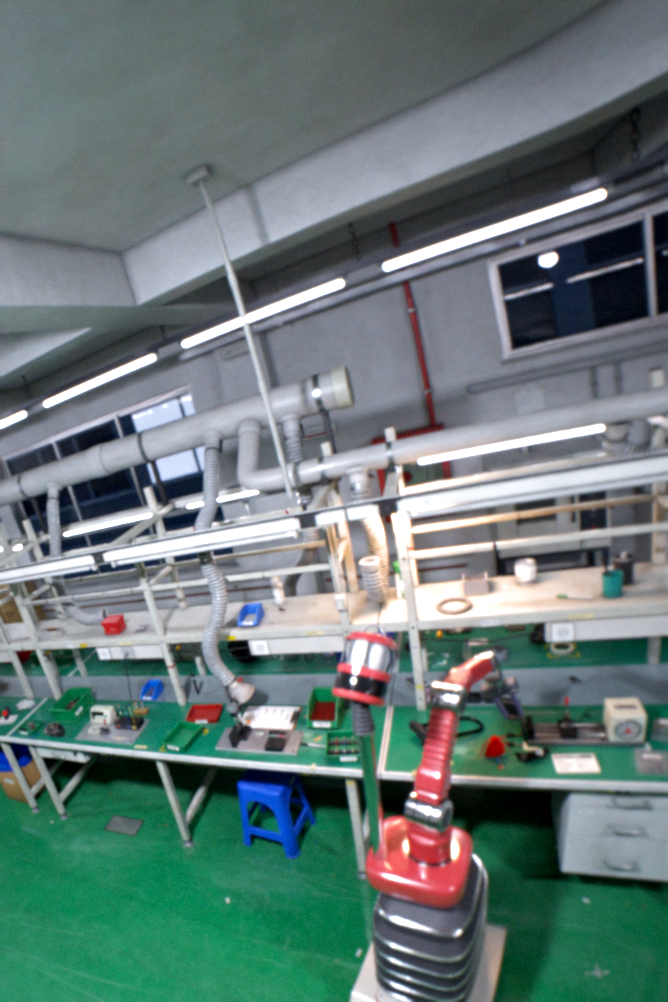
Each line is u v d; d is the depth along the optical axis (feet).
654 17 4.294
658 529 5.165
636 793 5.286
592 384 11.215
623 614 5.721
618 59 4.487
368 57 4.305
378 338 13.782
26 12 2.816
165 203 7.035
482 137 5.386
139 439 10.249
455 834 5.552
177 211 7.498
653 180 8.992
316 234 7.634
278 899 8.558
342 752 7.668
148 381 18.261
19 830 12.828
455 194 10.605
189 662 12.380
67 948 9.132
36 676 14.871
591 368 11.169
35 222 6.318
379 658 4.879
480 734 6.921
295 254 12.986
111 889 10.110
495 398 12.778
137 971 8.235
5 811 13.765
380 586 7.749
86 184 5.704
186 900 9.247
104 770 13.974
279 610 9.356
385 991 5.802
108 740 10.423
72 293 7.460
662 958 5.207
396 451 6.955
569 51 4.628
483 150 5.447
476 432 6.287
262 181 7.051
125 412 19.890
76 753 11.129
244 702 9.201
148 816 11.722
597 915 6.016
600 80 4.605
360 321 13.838
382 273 12.965
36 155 4.716
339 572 7.722
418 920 5.294
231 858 9.775
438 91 5.314
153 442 10.065
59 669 14.753
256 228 7.421
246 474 8.436
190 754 9.130
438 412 13.758
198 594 21.054
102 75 3.733
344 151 6.303
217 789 11.731
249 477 8.385
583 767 5.653
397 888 5.390
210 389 17.189
